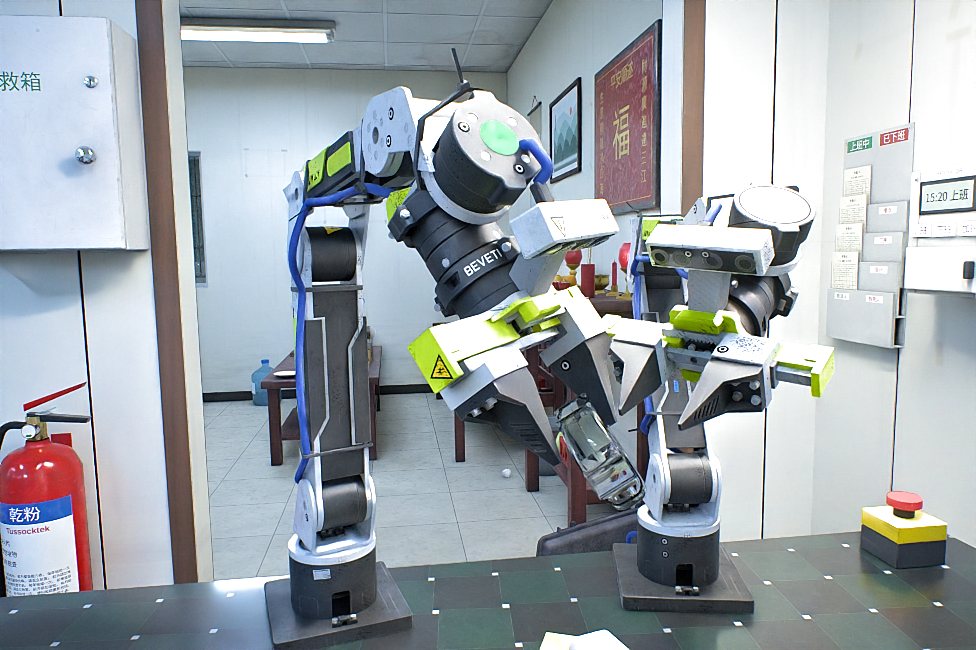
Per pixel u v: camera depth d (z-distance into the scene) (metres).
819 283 1.645
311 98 5.621
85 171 1.273
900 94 1.367
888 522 0.862
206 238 5.623
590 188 3.501
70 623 0.754
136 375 1.456
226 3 4.111
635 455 2.958
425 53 5.215
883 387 1.441
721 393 0.490
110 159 1.277
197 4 4.119
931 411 1.313
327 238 0.693
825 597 0.785
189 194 1.542
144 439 1.472
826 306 1.623
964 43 1.211
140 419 1.467
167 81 1.409
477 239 0.454
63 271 1.416
